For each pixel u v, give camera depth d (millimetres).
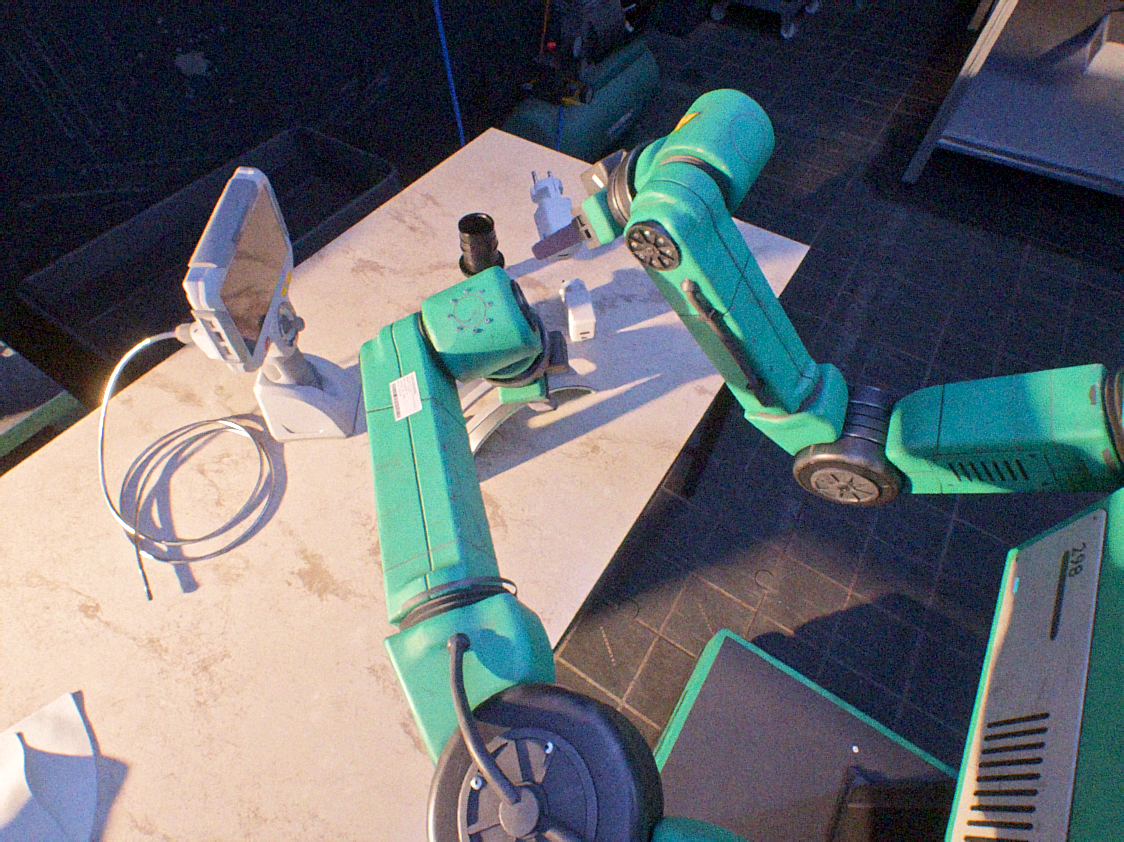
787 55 2882
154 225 1145
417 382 357
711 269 371
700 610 1287
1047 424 377
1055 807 255
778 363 432
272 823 432
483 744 216
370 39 1434
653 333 724
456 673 247
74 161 1037
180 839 426
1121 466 358
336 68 1391
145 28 1036
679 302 408
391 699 481
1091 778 247
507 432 637
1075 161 1917
